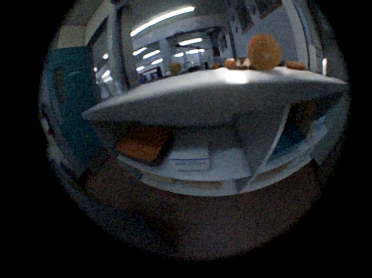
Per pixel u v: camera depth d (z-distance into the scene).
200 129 0.688
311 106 0.245
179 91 0.107
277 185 0.335
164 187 0.532
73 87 0.420
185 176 0.343
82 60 0.503
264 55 0.149
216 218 0.281
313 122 0.207
